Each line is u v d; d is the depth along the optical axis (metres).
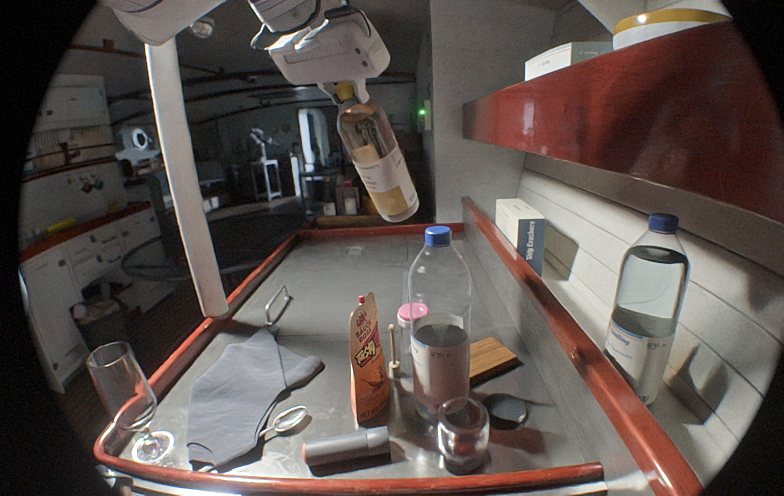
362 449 0.452
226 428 0.503
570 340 0.476
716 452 0.381
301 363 0.649
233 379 0.582
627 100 0.322
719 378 0.429
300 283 1.035
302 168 7.785
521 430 0.494
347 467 0.449
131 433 0.486
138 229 2.568
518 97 0.661
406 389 0.594
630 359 0.449
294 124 7.473
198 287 0.759
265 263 1.102
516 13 1.215
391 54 2.478
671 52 0.251
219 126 7.461
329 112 11.989
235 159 7.704
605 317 0.739
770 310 0.365
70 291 1.887
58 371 1.686
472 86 1.302
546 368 0.580
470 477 0.389
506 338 0.722
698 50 0.221
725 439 0.384
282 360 0.675
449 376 0.481
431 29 1.237
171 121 0.645
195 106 5.251
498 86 1.302
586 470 0.381
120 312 1.764
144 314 2.627
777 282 0.360
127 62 2.220
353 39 0.395
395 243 1.348
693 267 0.519
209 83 3.706
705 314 0.480
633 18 0.390
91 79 2.262
